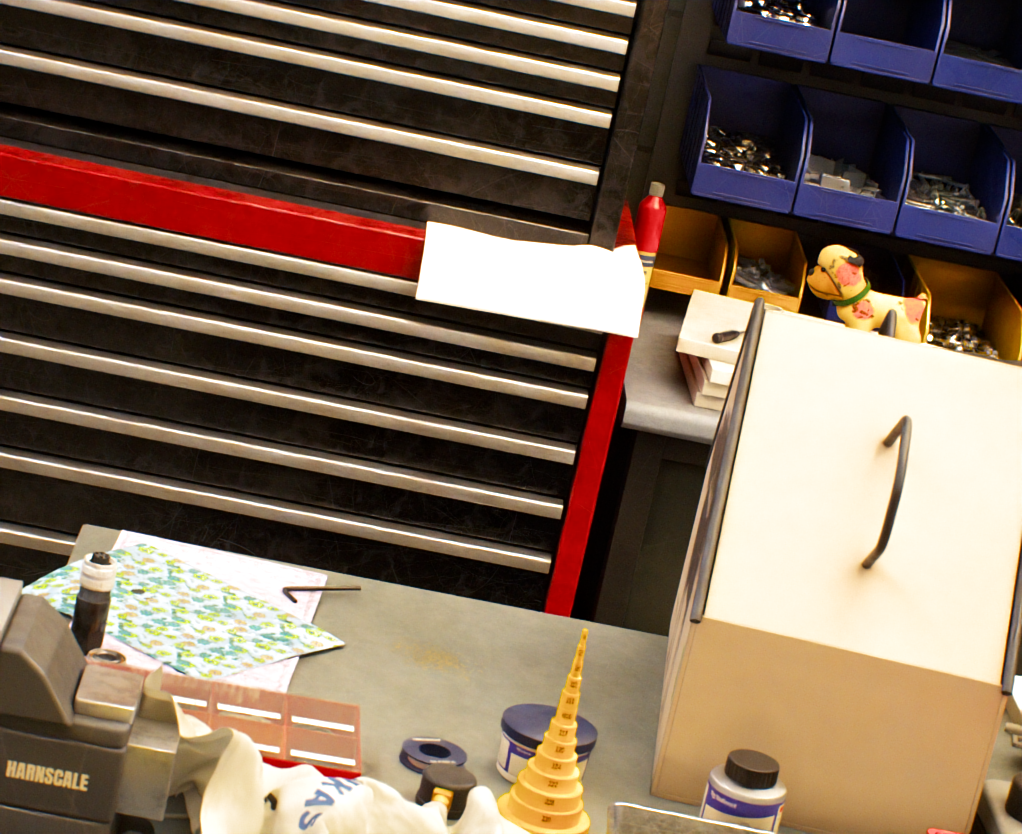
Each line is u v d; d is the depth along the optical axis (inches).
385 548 149.04
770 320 94.21
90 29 145.54
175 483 147.46
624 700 97.94
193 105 146.70
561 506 147.53
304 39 145.81
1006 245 158.80
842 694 89.46
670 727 90.26
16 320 145.35
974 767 89.70
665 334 160.75
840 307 150.43
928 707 89.32
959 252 170.41
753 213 169.61
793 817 90.69
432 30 145.75
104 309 144.20
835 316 163.49
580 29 145.25
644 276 160.04
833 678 89.35
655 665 101.62
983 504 91.75
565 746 85.99
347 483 148.01
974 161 167.71
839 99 167.21
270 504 147.49
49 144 146.24
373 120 147.19
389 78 145.42
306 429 147.15
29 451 147.40
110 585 91.04
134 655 92.46
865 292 149.72
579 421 147.19
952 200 162.48
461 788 86.00
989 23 166.08
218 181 146.80
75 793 76.61
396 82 145.46
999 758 100.07
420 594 103.40
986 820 91.23
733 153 161.24
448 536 148.48
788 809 90.63
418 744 89.87
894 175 160.42
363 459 147.79
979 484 92.06
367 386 146.54
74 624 91.36
